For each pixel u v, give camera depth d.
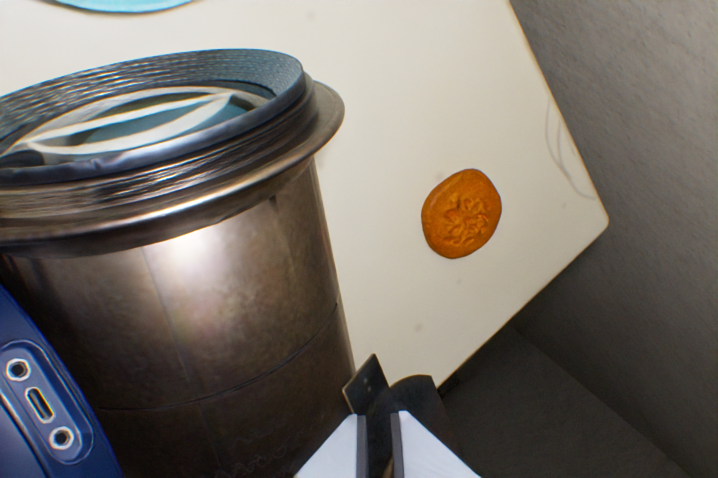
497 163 0.309
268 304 0.171
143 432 0.176
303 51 0.247
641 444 1.184
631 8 0.365
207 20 0.228
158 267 0.152
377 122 0.272
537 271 0.350
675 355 0.728
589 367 1.144
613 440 1.216
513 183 0.318
